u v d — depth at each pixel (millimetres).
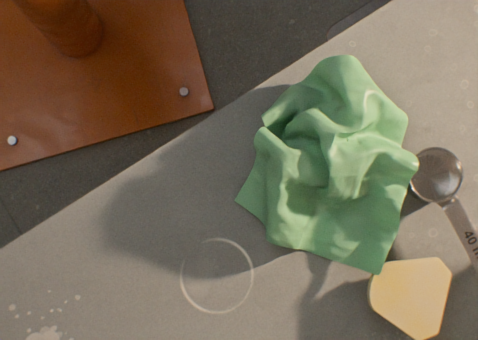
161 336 659
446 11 686
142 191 670
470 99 679
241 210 669
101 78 1578
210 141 674
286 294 663
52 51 1582
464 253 667
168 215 669
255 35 1600
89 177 1572
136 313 661
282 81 679
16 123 1569
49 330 659
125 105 1573
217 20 1602
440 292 637
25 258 665
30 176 1572
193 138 675
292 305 662
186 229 668
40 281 663
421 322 635
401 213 670
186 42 1585
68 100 1574
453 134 676
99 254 665
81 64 1580
